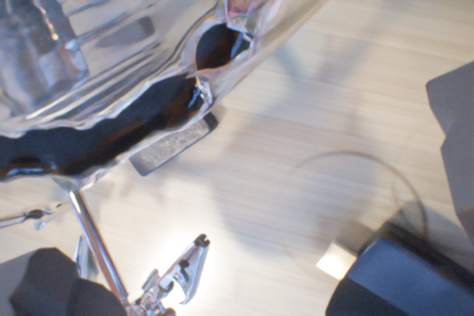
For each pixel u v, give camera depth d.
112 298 0.084
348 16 0.269
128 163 0.332
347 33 0.272
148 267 0.353
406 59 0.267
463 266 0.291
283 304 0.332
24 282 0.073
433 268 0.281
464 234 0.286
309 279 0.321
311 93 0.286
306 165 0.300
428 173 0.282
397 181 0.288
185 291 0.220
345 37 0.272
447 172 0.050
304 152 0.298
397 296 0.291
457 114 0.053
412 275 0.285
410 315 0.292
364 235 0.303
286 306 0.332
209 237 0.332
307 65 0.282
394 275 0.288
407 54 0.266
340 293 0.300
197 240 0.204
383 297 0.294
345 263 0.299
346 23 0.270
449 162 0.051
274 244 0.321
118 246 0.355
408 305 0.291
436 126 0.273
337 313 0.305
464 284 0.279
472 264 0.290
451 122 0.054
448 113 0.054
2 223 0.299
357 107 0.282
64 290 0.077
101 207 0.349
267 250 0.323
